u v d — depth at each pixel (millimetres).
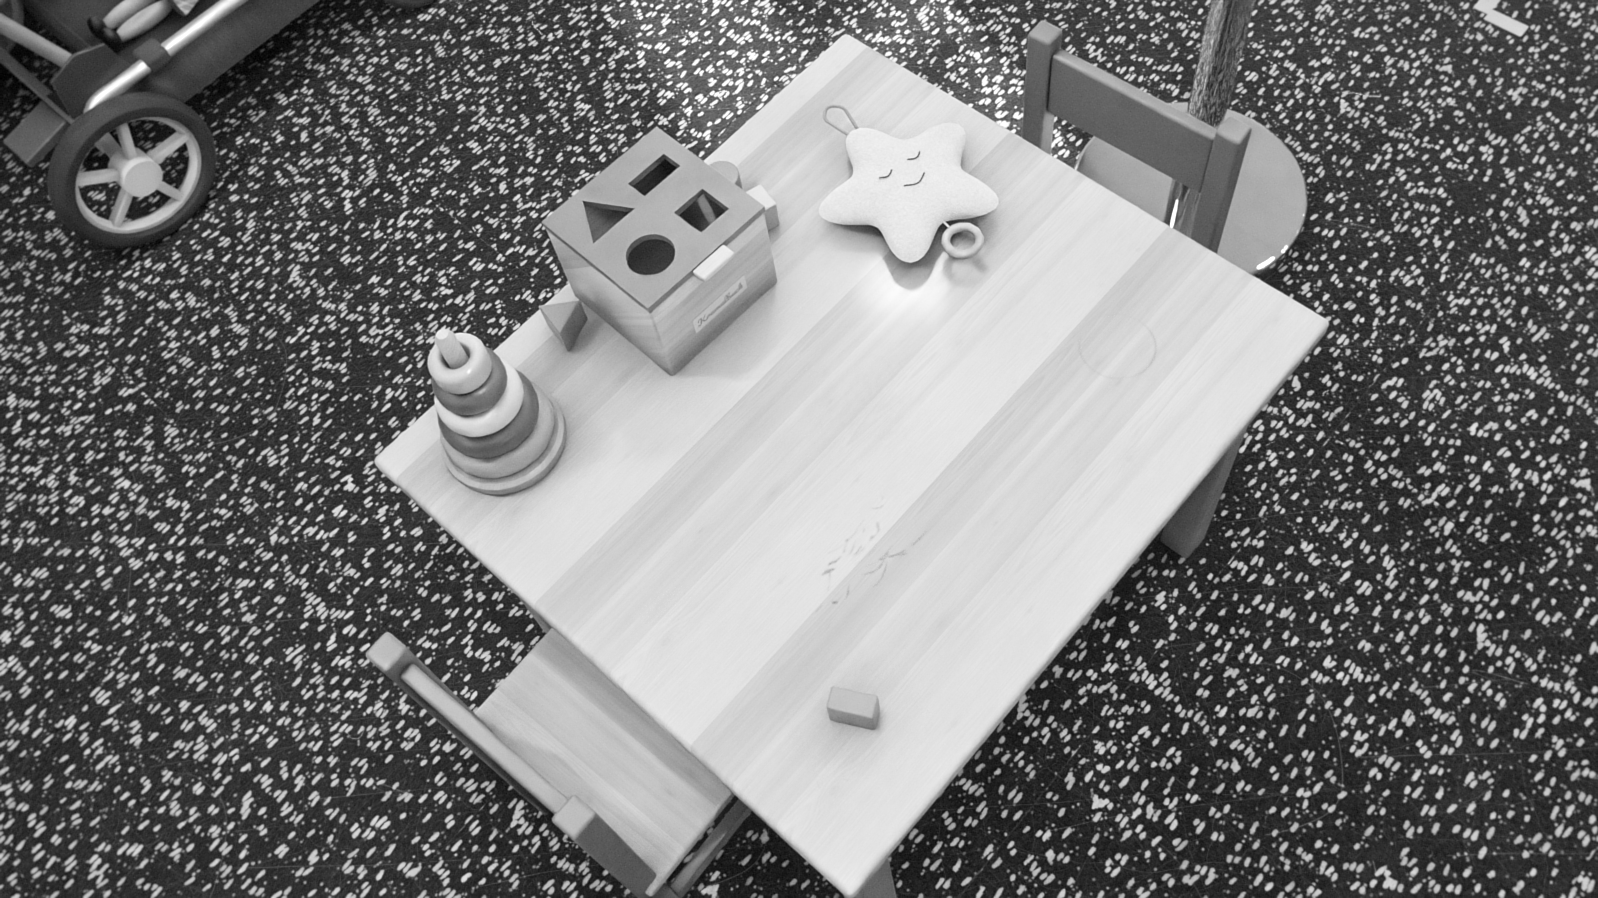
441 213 2119
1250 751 1616
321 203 2151
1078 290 1354
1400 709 1624
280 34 2339
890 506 1260
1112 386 1299
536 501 1296
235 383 2001
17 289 2123
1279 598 1702
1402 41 2109
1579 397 1796
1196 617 1700
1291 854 1557
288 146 2214
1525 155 1987
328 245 2109
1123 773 1617
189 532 1889
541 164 2148
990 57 2169
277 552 1861
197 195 2134
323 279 2078
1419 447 1782
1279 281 1923
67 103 1965
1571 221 1926
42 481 1950
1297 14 2154
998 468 1268
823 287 1383
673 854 1344
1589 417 1781
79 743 1755
